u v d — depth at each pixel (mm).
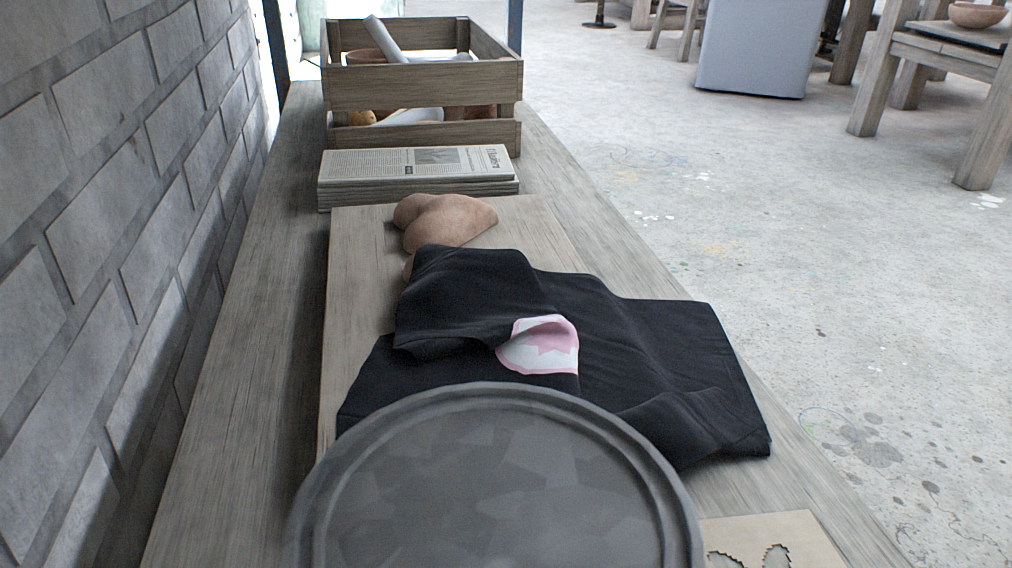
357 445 292
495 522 258
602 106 2140
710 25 2200
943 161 1738
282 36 1506
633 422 502
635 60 2750
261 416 571
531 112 1382
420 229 760
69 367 534
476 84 1056
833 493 507
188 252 887
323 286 760
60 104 562
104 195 635
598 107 2129
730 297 1128
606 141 1835
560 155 1156
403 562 242
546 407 312
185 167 910
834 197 1515
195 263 915
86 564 532
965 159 1562
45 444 487
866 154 1776
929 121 2053
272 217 918
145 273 721
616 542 251
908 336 1035
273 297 738
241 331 680
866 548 464
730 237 1328
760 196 1513
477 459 286
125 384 644
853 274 1204
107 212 638
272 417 570
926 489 766
